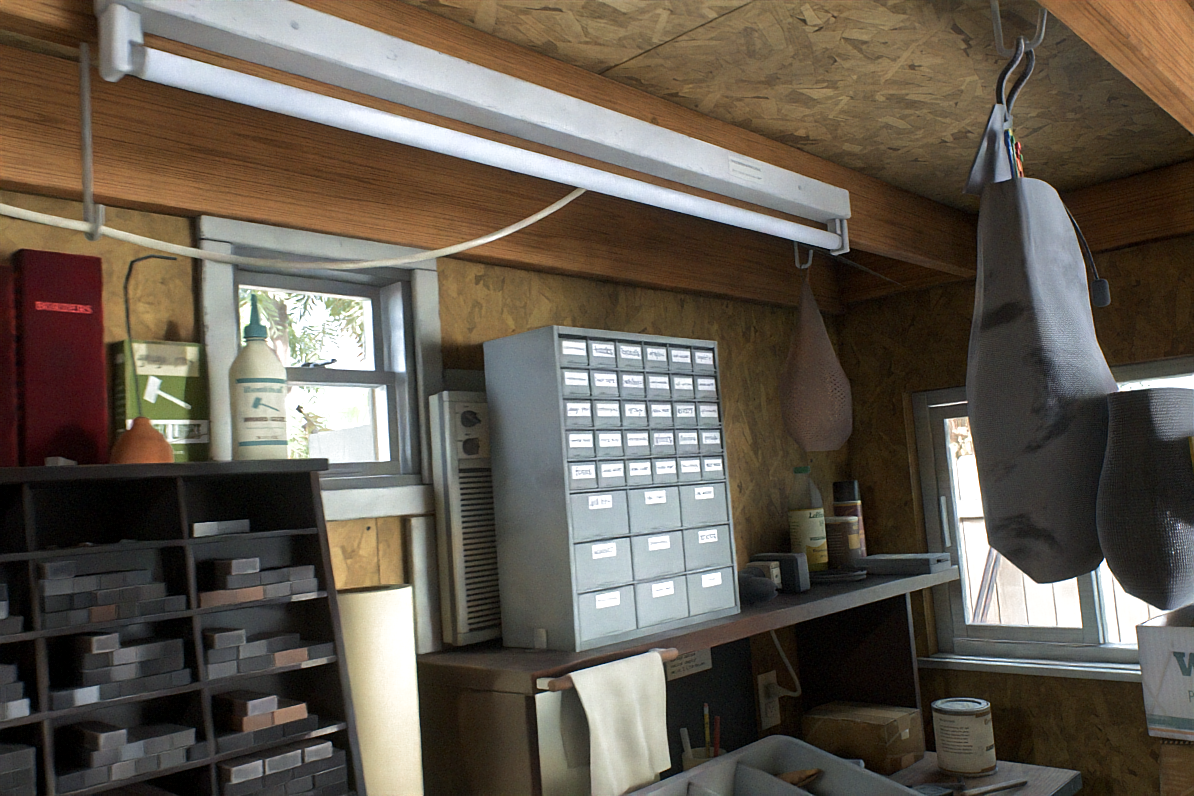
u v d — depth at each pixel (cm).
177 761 100.1
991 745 186.4
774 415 228.4
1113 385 76.3
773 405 228.6
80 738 98.2
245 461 113.7
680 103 147.7
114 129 122.2
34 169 114.9
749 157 150.4
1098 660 213.9
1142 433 66.8
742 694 204.8
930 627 237.4
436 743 140.0
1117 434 68.0
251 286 142.9
